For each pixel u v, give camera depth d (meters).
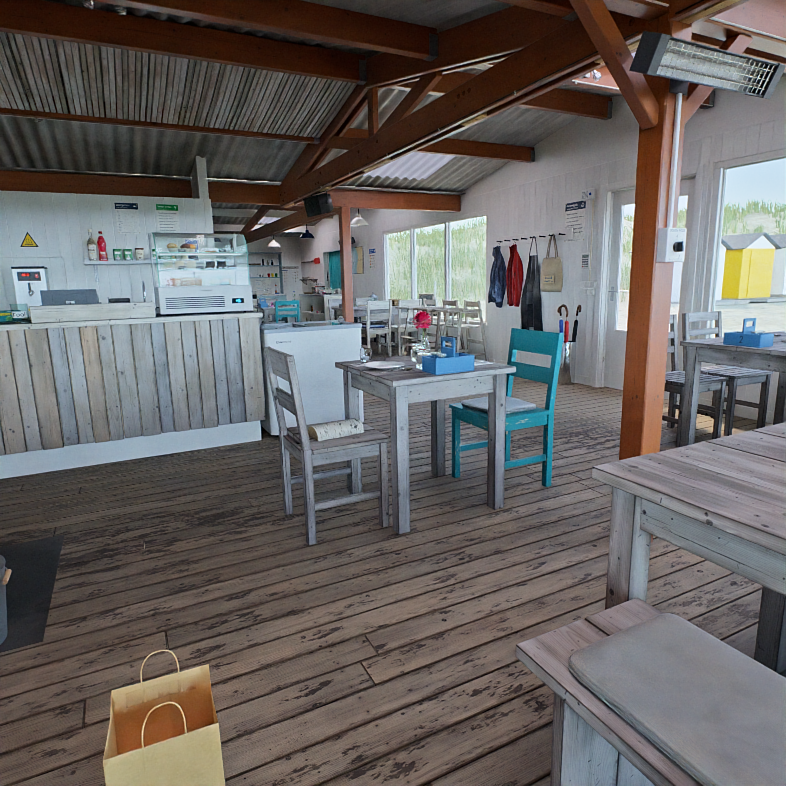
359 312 8.847
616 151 5.396
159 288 3.737
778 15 2.276
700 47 1.838
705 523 1.034
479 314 7.413
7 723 1.536
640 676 0.967
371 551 2.457
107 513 2.937
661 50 1.776
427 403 5.358
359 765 1.374
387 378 2.484
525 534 2.582
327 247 12.852
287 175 6.326
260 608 2.046
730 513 1.010
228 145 5.567
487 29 2.916
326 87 4.376
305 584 2.201
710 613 1.950
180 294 3.803
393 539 2.566
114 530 2.731
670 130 2.089
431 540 2.547
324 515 2.846
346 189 7.063
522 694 1.597
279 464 3.666
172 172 6.032
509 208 6.914
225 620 1.978
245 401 4.060
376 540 2.560
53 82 3.891
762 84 2.078
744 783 0.759
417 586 2.166
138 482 3.392
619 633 1.085
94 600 2.125
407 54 3.313
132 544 2.580
